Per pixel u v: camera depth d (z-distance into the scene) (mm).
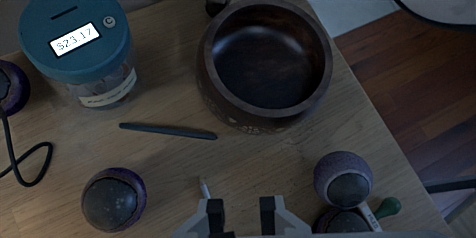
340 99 575
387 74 1498
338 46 1503
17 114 496
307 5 618
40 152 486
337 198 464
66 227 464
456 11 185
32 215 463
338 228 443
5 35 487
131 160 500
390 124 1432
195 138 522
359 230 442
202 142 522
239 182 513
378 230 492
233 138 531
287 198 517
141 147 507
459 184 887
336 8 1557
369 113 576
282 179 524
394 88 1484
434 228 536
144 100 528
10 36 494
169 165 506
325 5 1553
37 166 481
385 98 1463
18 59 518
